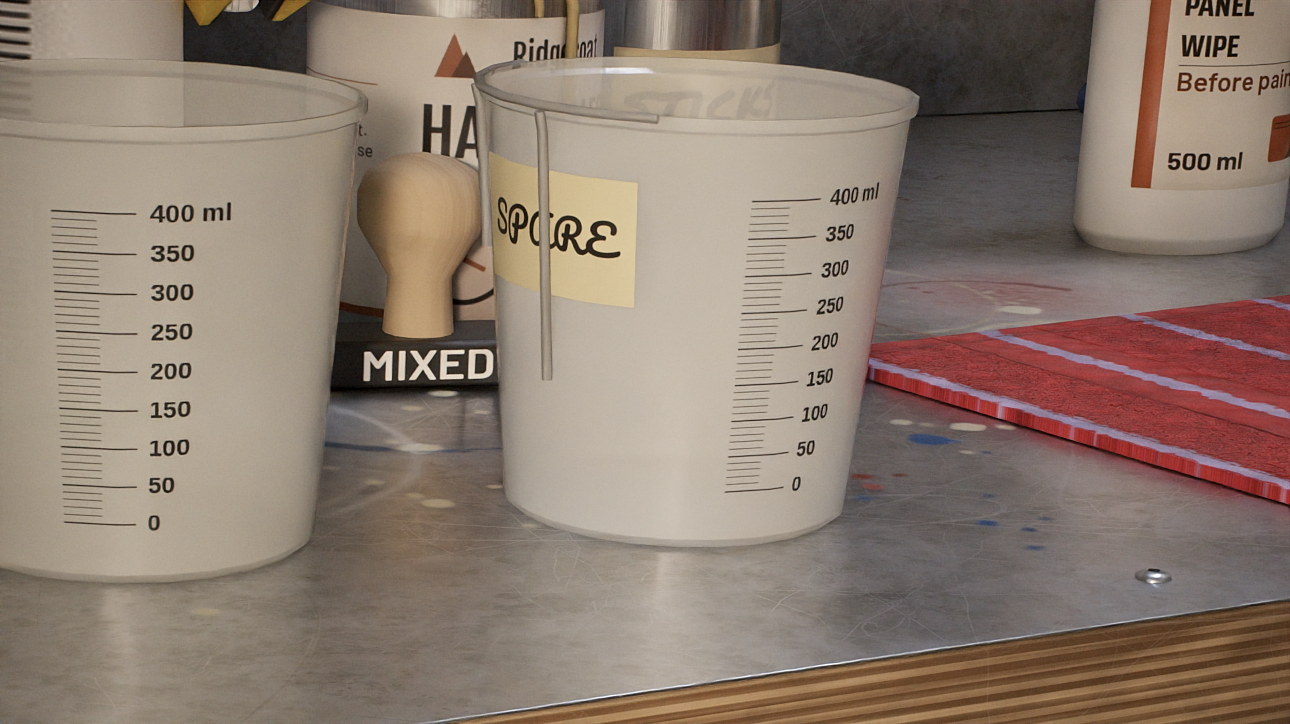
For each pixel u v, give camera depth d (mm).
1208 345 902
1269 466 773
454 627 634
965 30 1316
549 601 653
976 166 1205
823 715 628
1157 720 675
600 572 675
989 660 645
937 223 1087
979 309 953
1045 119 1330
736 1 1002
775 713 621
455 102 842
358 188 813
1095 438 797
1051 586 681
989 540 713
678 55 1001
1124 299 978
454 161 811
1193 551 712
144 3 735
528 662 615
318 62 858
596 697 597
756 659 624
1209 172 1041
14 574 653
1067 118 1335
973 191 1152
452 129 844
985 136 1277
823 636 640
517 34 839
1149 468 782
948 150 1239
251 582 656
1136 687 669
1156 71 1027
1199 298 985
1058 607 667
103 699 583
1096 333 910
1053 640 653
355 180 856
